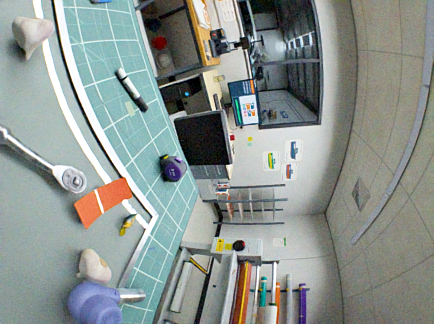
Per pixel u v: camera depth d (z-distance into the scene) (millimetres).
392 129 981
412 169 724
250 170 2730
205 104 2104
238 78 1834
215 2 1242
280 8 9038
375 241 1194
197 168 2039
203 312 2003
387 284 712
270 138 2281
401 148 872
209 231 3088
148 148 399
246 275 1306
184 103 2136
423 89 433
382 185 1207
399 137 887
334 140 2062
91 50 197
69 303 90
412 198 701
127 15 262
